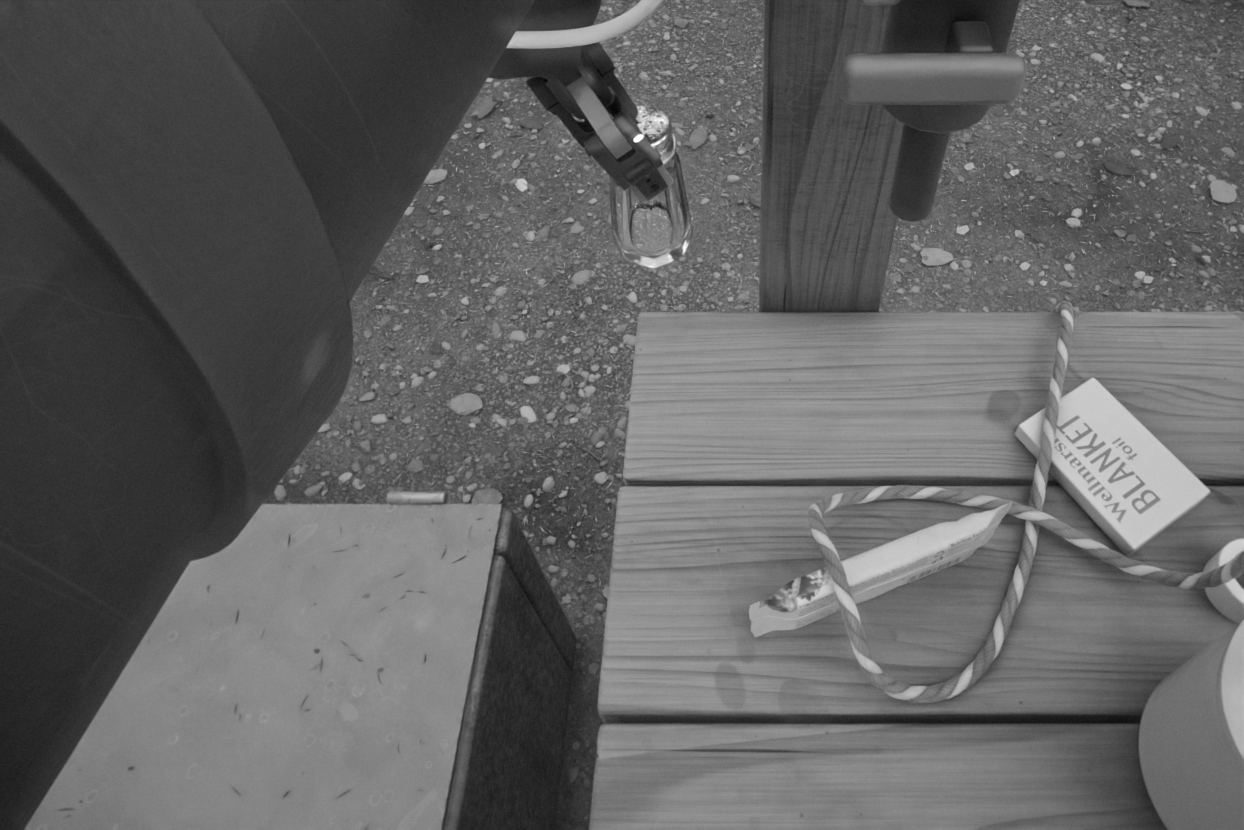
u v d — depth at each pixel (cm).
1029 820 45.2
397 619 84.0
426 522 90.1
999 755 47.1
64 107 5.3
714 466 57.9
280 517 90.5
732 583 53.0
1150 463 56.4
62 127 5.2
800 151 53.6
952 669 49.9
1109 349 63.6
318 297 7.5
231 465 7.4
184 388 6.5
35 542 5.5
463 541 88.8
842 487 56.9
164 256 5.9
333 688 80.2
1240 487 56.8
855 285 64.1
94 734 77.8
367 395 153.0
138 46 5.7
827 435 59.3
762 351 63.6
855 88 21.5
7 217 5.2
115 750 77.0
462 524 90.0
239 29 6.6
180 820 73.7
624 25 34.7
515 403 152.2
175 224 6.0
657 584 53.0
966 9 22.2
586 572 133.7
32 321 5.3
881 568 48.2
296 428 8.1
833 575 47.2
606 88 40.8
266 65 6.8
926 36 23.2
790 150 53.5
